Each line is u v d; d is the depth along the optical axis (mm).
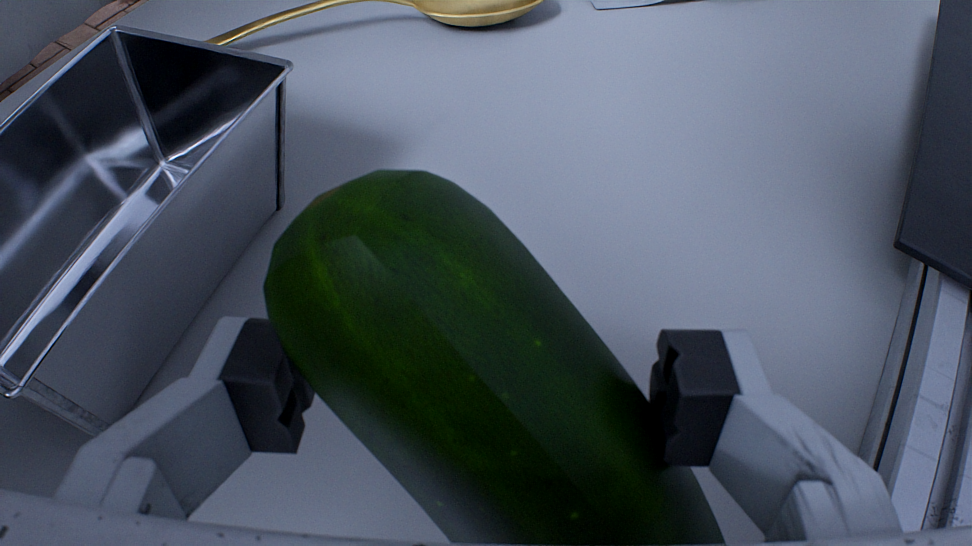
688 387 96
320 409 240
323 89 352
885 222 306
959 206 251
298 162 317
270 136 255
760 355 259
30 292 254
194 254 234
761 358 258
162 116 291
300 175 312
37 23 370
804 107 358
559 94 353
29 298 254
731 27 405
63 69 245
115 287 192
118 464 82
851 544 64
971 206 251
